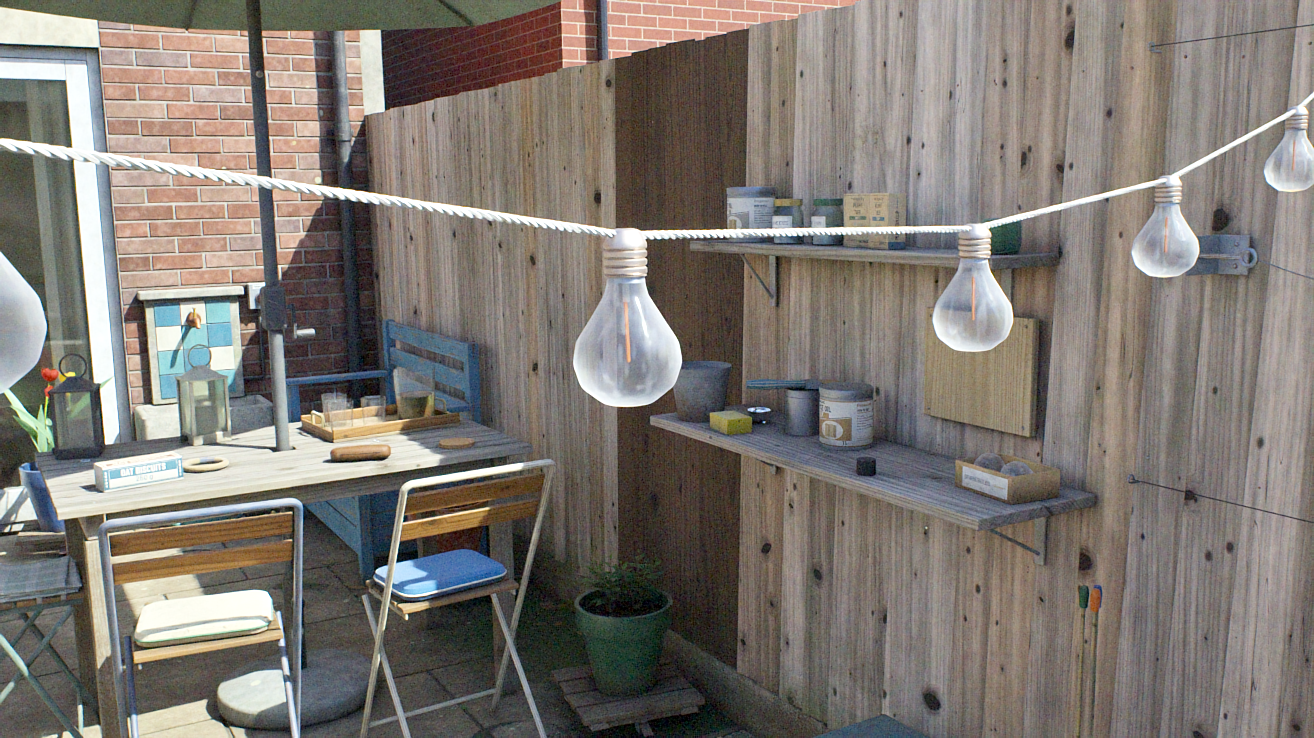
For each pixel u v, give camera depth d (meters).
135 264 5.196
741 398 3.017
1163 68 1.866
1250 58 1.731
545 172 3.926
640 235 0.623
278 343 3.215
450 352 4.630
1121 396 1.990
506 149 4.186
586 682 3.231
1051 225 2.092
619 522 3.664
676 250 3.224
